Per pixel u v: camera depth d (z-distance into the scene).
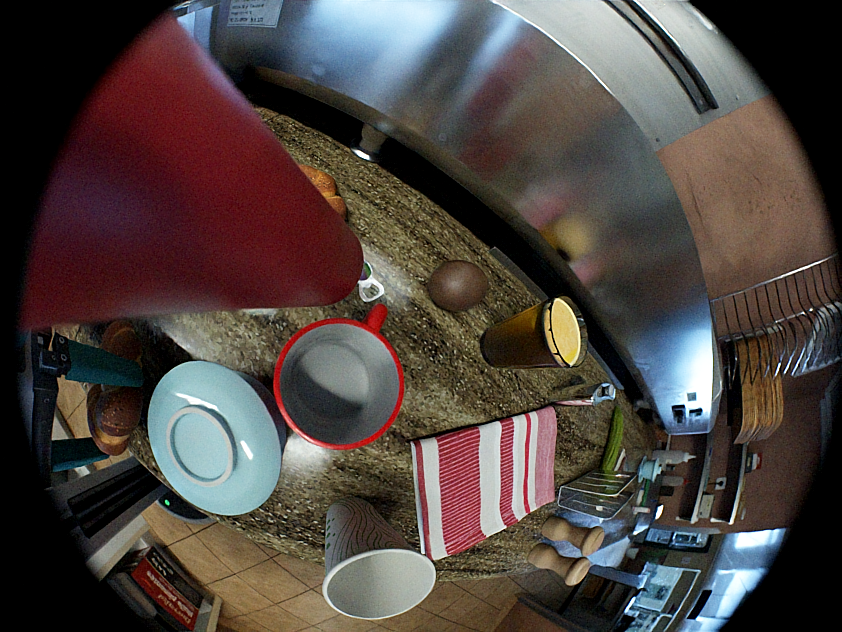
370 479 0.206
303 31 0.077
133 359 0.080
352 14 0.066
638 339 0.271
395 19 0.073
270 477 0.106
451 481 0.231
